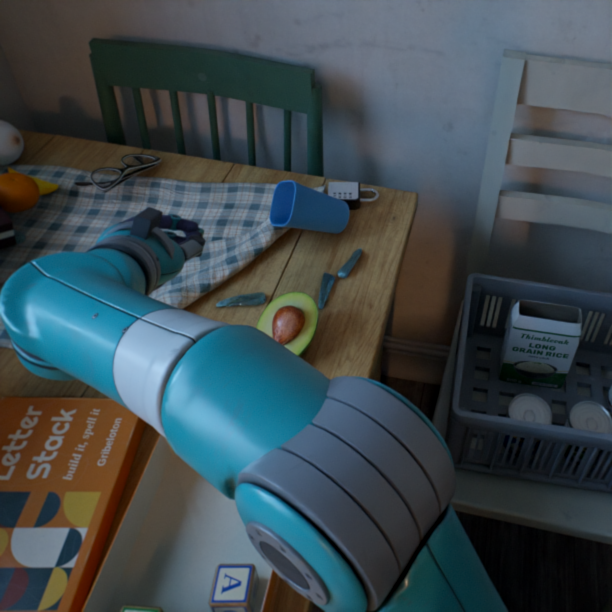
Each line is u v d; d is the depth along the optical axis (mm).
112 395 354
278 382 305
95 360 356
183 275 838
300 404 297
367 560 259
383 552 266
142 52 1015
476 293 1066
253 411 294
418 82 1065
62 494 596
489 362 1115
